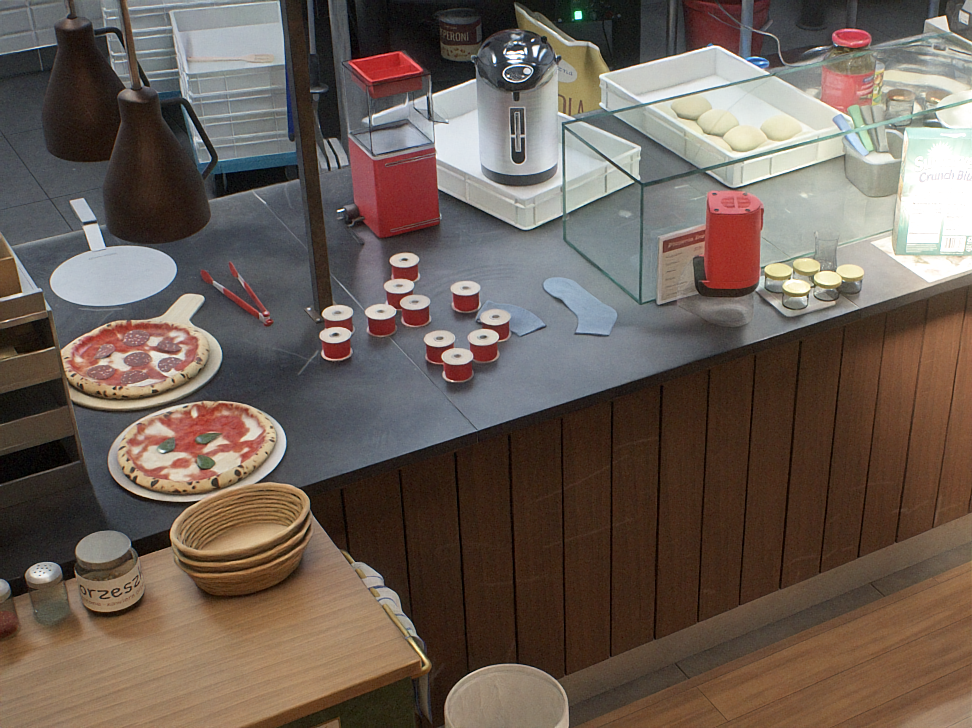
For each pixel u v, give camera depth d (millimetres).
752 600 4169
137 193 2831
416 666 2818
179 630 2857
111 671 2771
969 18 4198
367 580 3113
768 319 3697
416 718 3732
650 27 7494
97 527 3044
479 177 4015
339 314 3577
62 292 3709
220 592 2917
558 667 3902
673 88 4665
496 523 3561
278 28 6269
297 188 4143
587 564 3777
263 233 3953
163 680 2757
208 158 5912
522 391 3441
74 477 3129
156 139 2822
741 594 4133
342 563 3012
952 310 4009
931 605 4345
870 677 4120
